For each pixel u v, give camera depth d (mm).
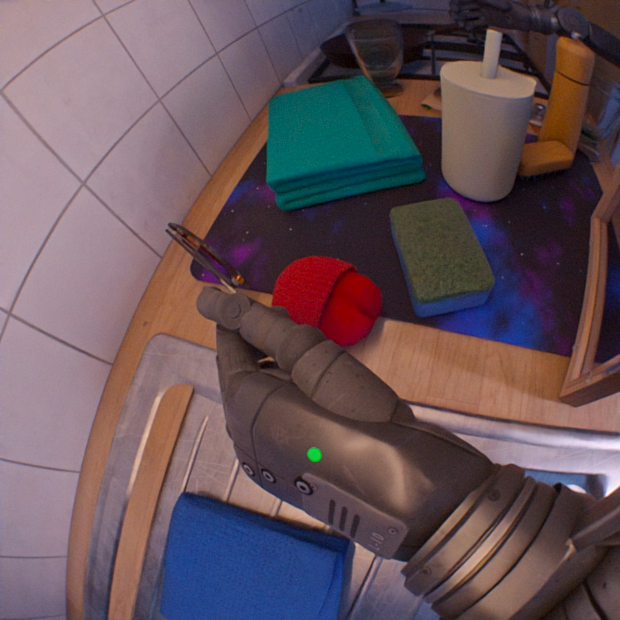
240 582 163
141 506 227
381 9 489
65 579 192
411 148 253
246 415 104
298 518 198
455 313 225
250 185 366
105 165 250
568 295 198
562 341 186
